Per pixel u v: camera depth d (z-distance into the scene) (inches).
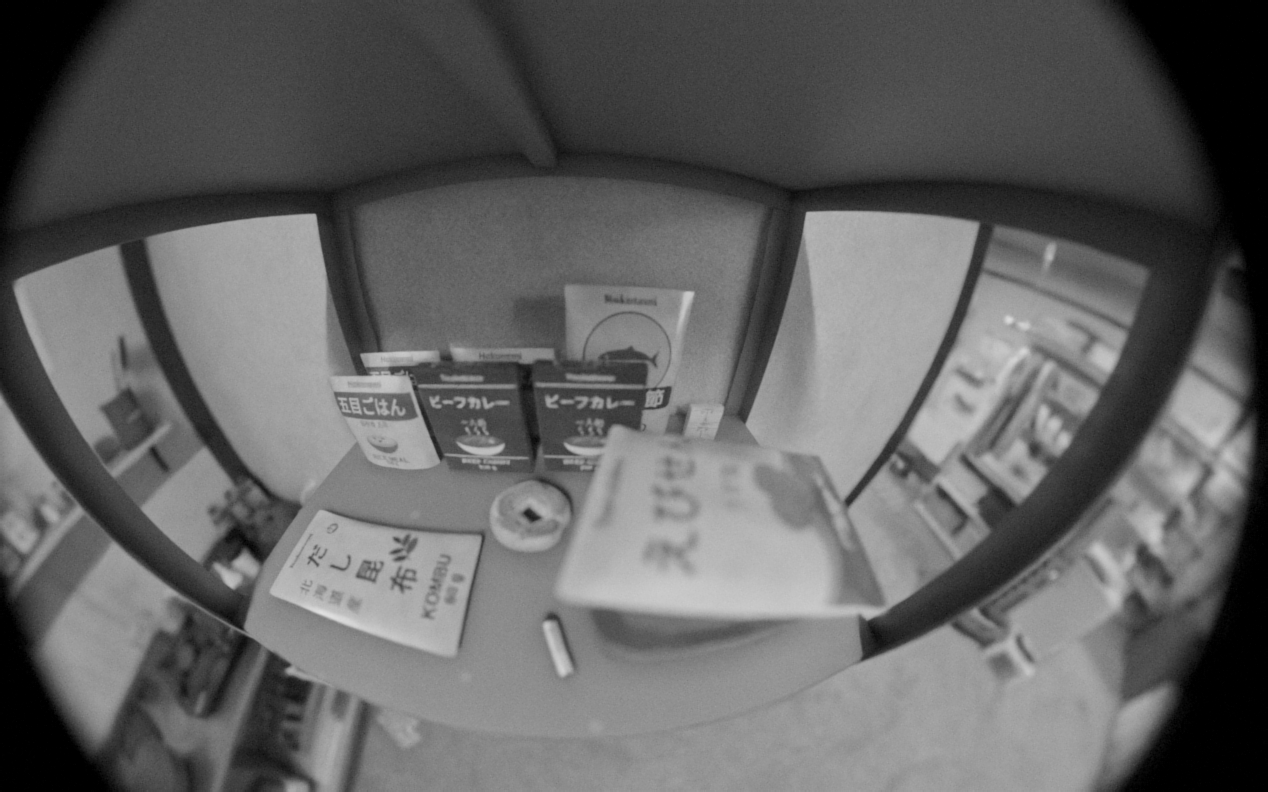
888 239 13.54
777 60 2.82
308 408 17.52
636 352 13.84
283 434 18.87
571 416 12.36
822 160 6.84
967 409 55.96
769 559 5.12
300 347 14.44
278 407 17.01
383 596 6.60
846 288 15.76
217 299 9.91
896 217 12.54
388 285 13.55
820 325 17.33
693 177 11.64
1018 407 24.63
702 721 4.87
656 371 14.44
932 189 4.50
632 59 3.74
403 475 12.61
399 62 2.54
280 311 12.54
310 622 4.94
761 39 2.38
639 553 5.60
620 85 4.92
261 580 5.05
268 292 11.49
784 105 4.40
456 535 9.86
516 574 9.21
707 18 2.19
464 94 4.62
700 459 7.82
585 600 5.03
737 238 14.02
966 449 33.93
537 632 7.37
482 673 5.79
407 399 11.22
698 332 17.18
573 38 3.02
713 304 16.20
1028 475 28.62
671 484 7.12
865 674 27.82
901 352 19.18
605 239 13.79
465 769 17.17
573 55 3.61
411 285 13.82
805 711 25.56
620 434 10.14
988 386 47.01
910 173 4.70
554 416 12.33
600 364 11.47
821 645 6.37
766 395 20.43
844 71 2.34
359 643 5.23
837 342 18.20
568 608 8.28
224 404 15.56
